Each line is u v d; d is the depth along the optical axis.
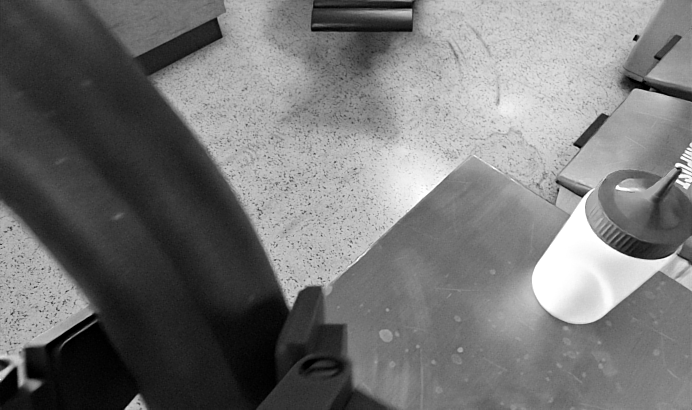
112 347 0.116
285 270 1.358
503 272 0.359
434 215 0.394
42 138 0.080
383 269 0.363
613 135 0.831
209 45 2.071
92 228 0.088
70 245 0.090
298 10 2.235
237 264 0.107
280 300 0.123
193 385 0.104
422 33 2.092
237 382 0.107
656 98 0.883
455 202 0.402
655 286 0.349
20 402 0.089
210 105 1.820
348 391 0.084
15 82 0.076
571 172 0.783
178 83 1.909
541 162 1.597
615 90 1.821
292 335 0.096
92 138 0.084
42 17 0.079
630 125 0.841
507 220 0.389
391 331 0.332
